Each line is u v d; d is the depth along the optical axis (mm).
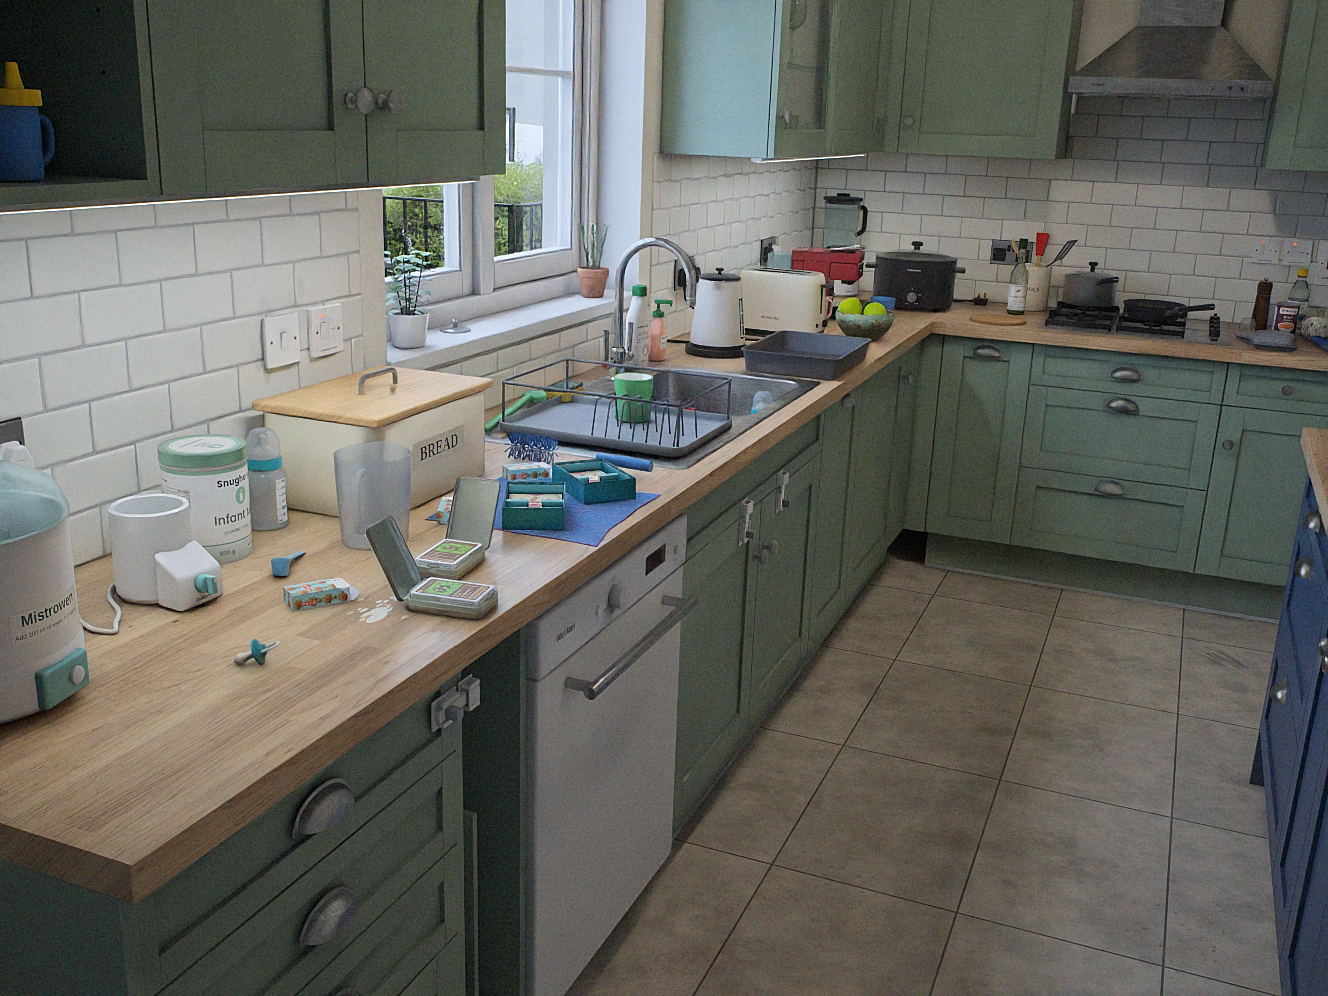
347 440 1997
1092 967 2445
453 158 1946
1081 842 2871
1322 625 2330
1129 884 2718
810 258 4181
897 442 4224
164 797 1216
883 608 4205
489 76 2008
